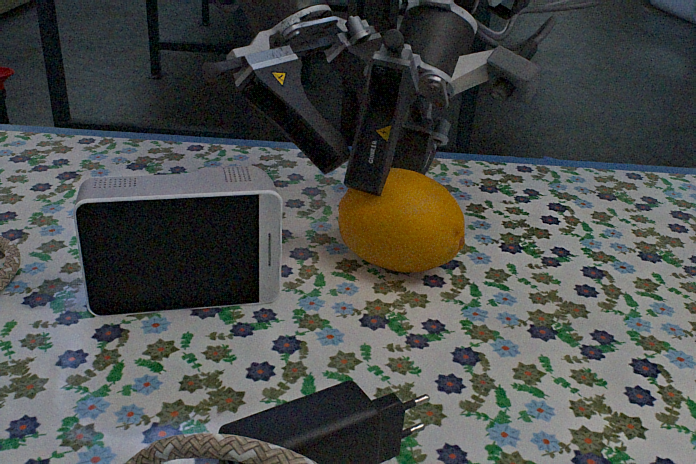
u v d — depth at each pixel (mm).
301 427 280
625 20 5487
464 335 434
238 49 450
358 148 462
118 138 690
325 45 499
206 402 369
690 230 582
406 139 550
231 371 392
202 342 413
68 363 390
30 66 3487
